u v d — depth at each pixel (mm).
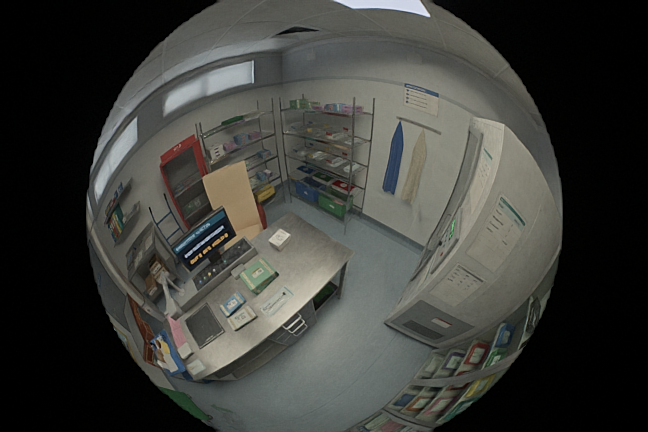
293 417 490
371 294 1795
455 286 646
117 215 474
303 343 1376
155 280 1326
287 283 998
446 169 1406
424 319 968
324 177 2415
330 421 453
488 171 388
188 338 548
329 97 1847
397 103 1371
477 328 549
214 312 780
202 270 915
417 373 827
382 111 1550
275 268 1075
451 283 662
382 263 2099
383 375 1000
